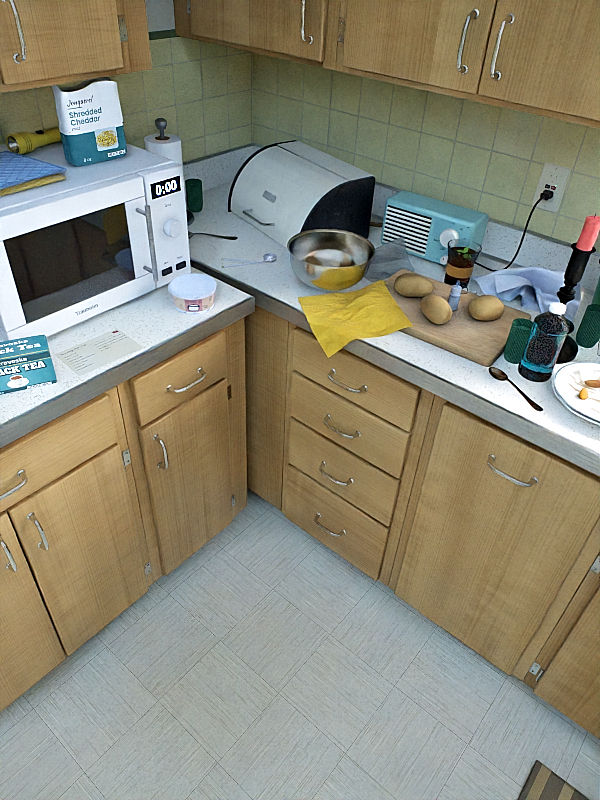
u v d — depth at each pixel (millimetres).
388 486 1540
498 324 1387
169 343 1312
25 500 1218
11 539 1229
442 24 1197
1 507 1172
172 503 1621
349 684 1659
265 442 1861
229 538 2024
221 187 2043
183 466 1584
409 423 1384
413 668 1702
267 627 1779
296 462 1765
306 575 1925
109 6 1183
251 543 2012
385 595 1881
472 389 1226
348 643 1752
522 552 1341
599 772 1515
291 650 1727
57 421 1193
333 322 1398
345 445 1576
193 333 1358
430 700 1635
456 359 1307
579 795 1467
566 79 1101
